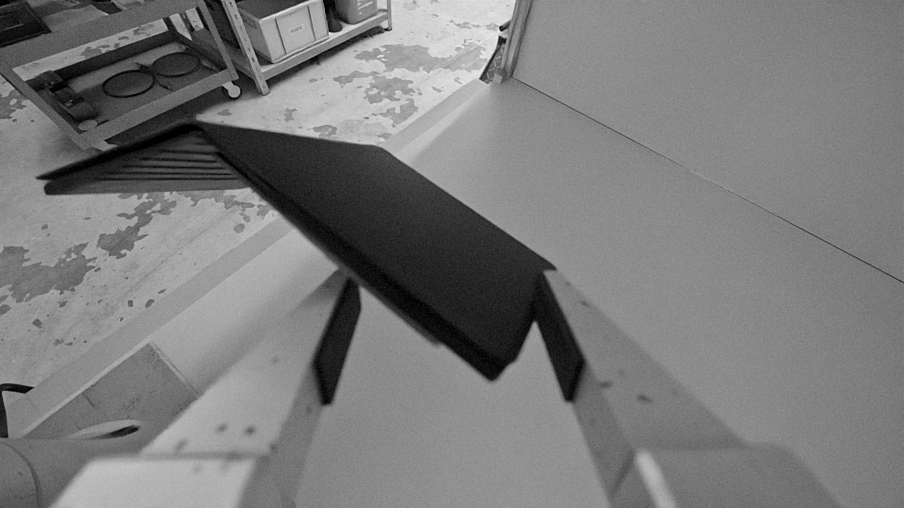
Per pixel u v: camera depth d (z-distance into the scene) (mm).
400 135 540
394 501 294
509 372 361
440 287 80
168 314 359
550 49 577
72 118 1489
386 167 142
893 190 429
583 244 460
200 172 140
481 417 335
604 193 515
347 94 1975
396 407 332
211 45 1891
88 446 232
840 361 408
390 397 336
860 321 441
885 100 385
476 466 313
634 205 508
